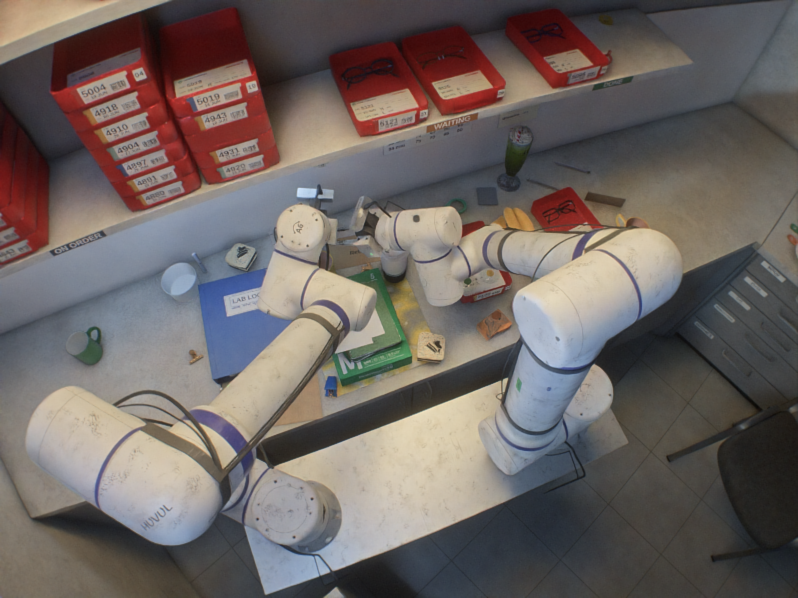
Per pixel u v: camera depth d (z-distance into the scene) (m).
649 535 2.102
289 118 1.145
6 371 1.441
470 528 2.117
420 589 1.999
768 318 1.926
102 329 1.521
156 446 0.628
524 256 1.080
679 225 1.758
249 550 2.045
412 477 1.431
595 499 2.177
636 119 1.942
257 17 1.031
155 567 1.787
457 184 1.805
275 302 1.102
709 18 1.550
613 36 1.331
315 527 1.127
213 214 1.495
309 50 1.160
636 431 2.318
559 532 2.112
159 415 1.407
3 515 1.133
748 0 1.538
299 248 1.064
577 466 1.453
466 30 1.284
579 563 2.052
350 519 1.374
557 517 2.141
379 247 1.330
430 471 1.440
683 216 1.777
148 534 0.586
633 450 2.277
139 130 0.854
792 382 2.004
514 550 2.077
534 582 2.017
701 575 2.015
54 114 0.998
